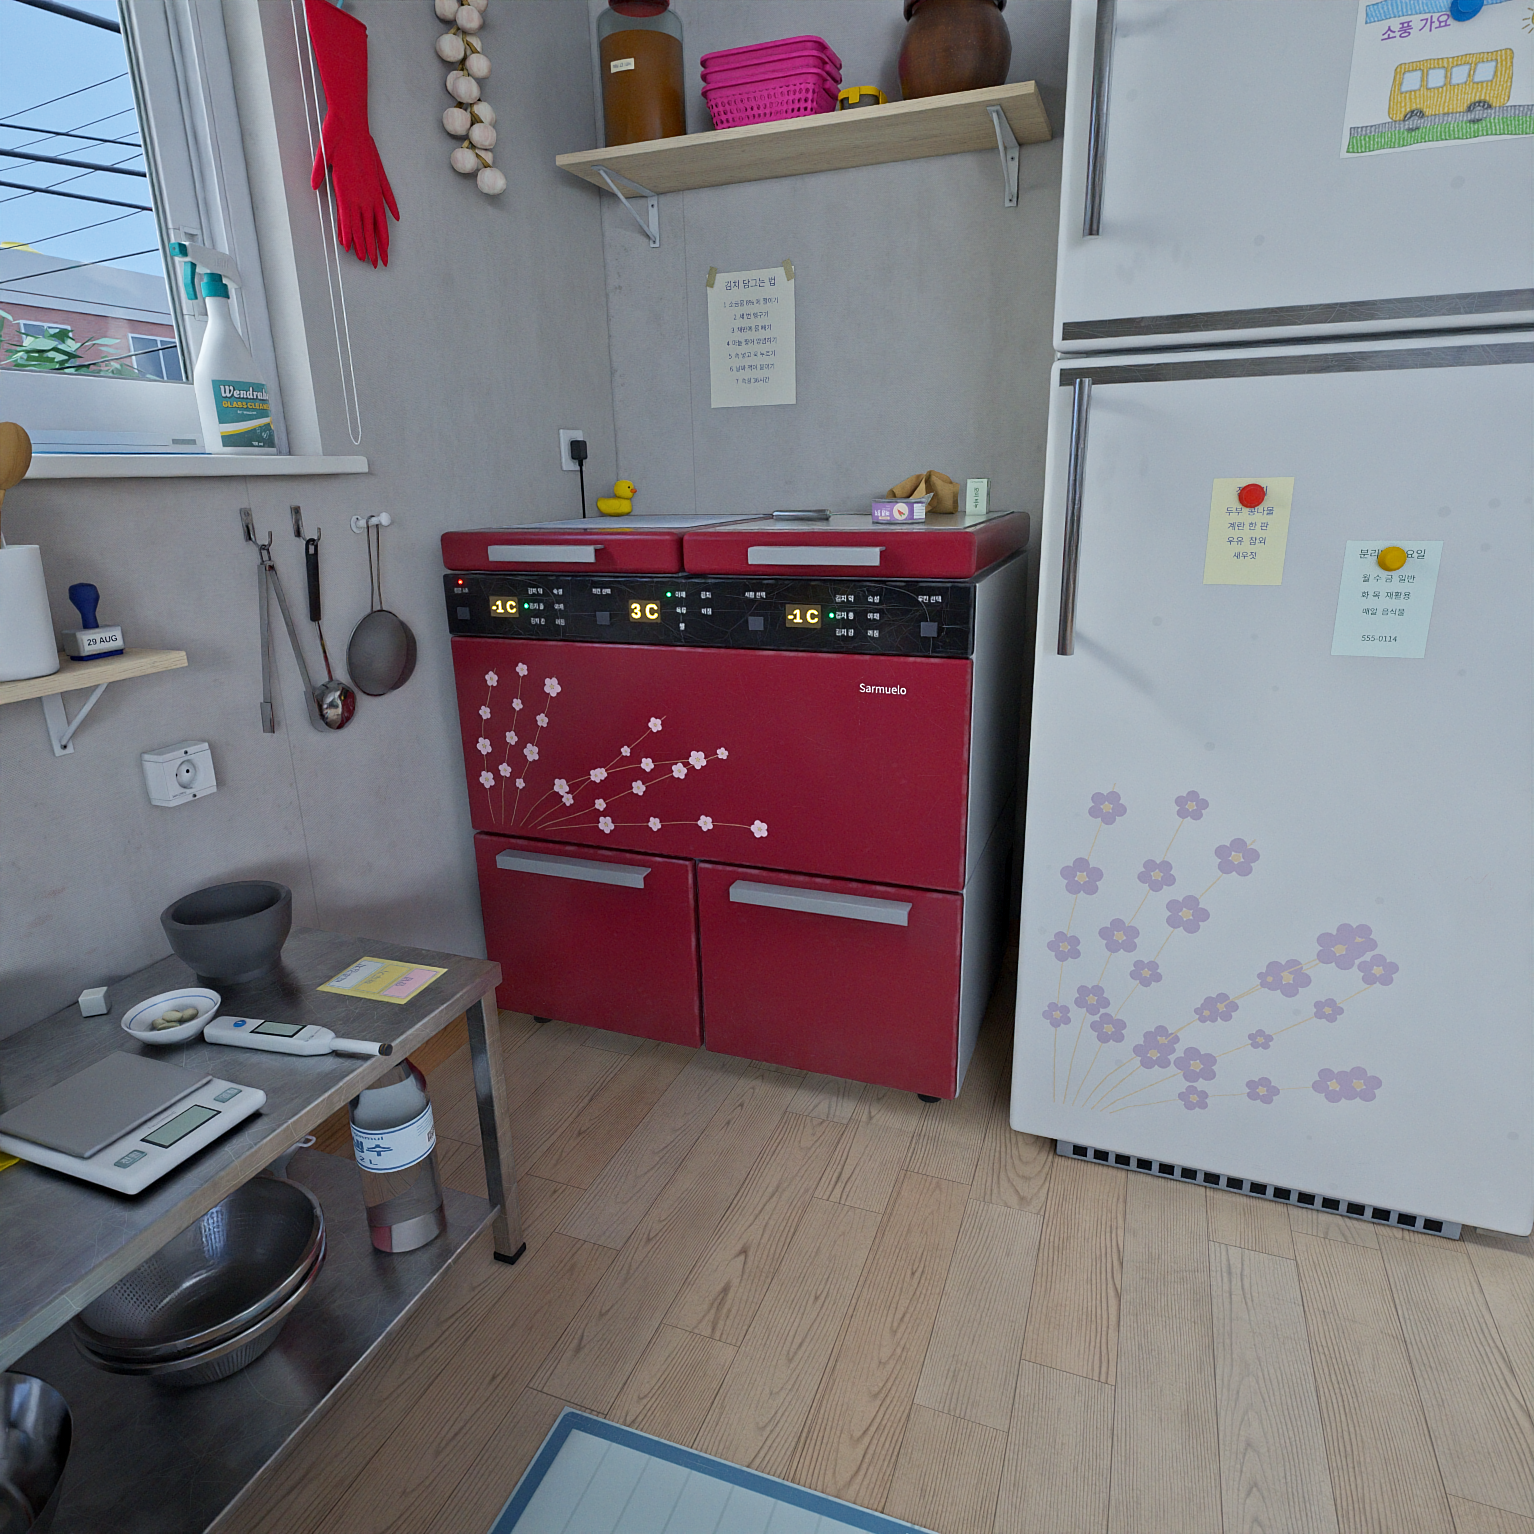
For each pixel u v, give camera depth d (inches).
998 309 76.75
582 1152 64.15
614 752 66.57
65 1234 33.10
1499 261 42.41
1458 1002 51.07
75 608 46.92
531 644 66.61
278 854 59.27
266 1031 43.52
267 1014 46.50
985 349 77.87
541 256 78.55
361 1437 45.40
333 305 58.14
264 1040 43.22
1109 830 55.16
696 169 77.17
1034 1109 61.62
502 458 76.07
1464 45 40.92
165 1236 33.99
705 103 80.40
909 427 81.58
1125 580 51.30
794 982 66.41
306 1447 44.99
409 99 64.04
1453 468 44.98
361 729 64.71
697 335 85.88
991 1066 72.29
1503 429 43.94
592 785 67.96
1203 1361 48.21
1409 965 51.44
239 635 55.47
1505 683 46.52
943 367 79.35
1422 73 41.63
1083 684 53.50
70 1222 33.63
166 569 51.06
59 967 47.62
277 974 50.25
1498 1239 55.26
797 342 82.97
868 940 63.49
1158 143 45.65
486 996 50.72
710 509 89.85
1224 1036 56.00
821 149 73.07
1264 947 53.85
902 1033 64.46
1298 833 51.63
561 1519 41.51
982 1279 53.39
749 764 63.11
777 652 60.40
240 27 54.01
